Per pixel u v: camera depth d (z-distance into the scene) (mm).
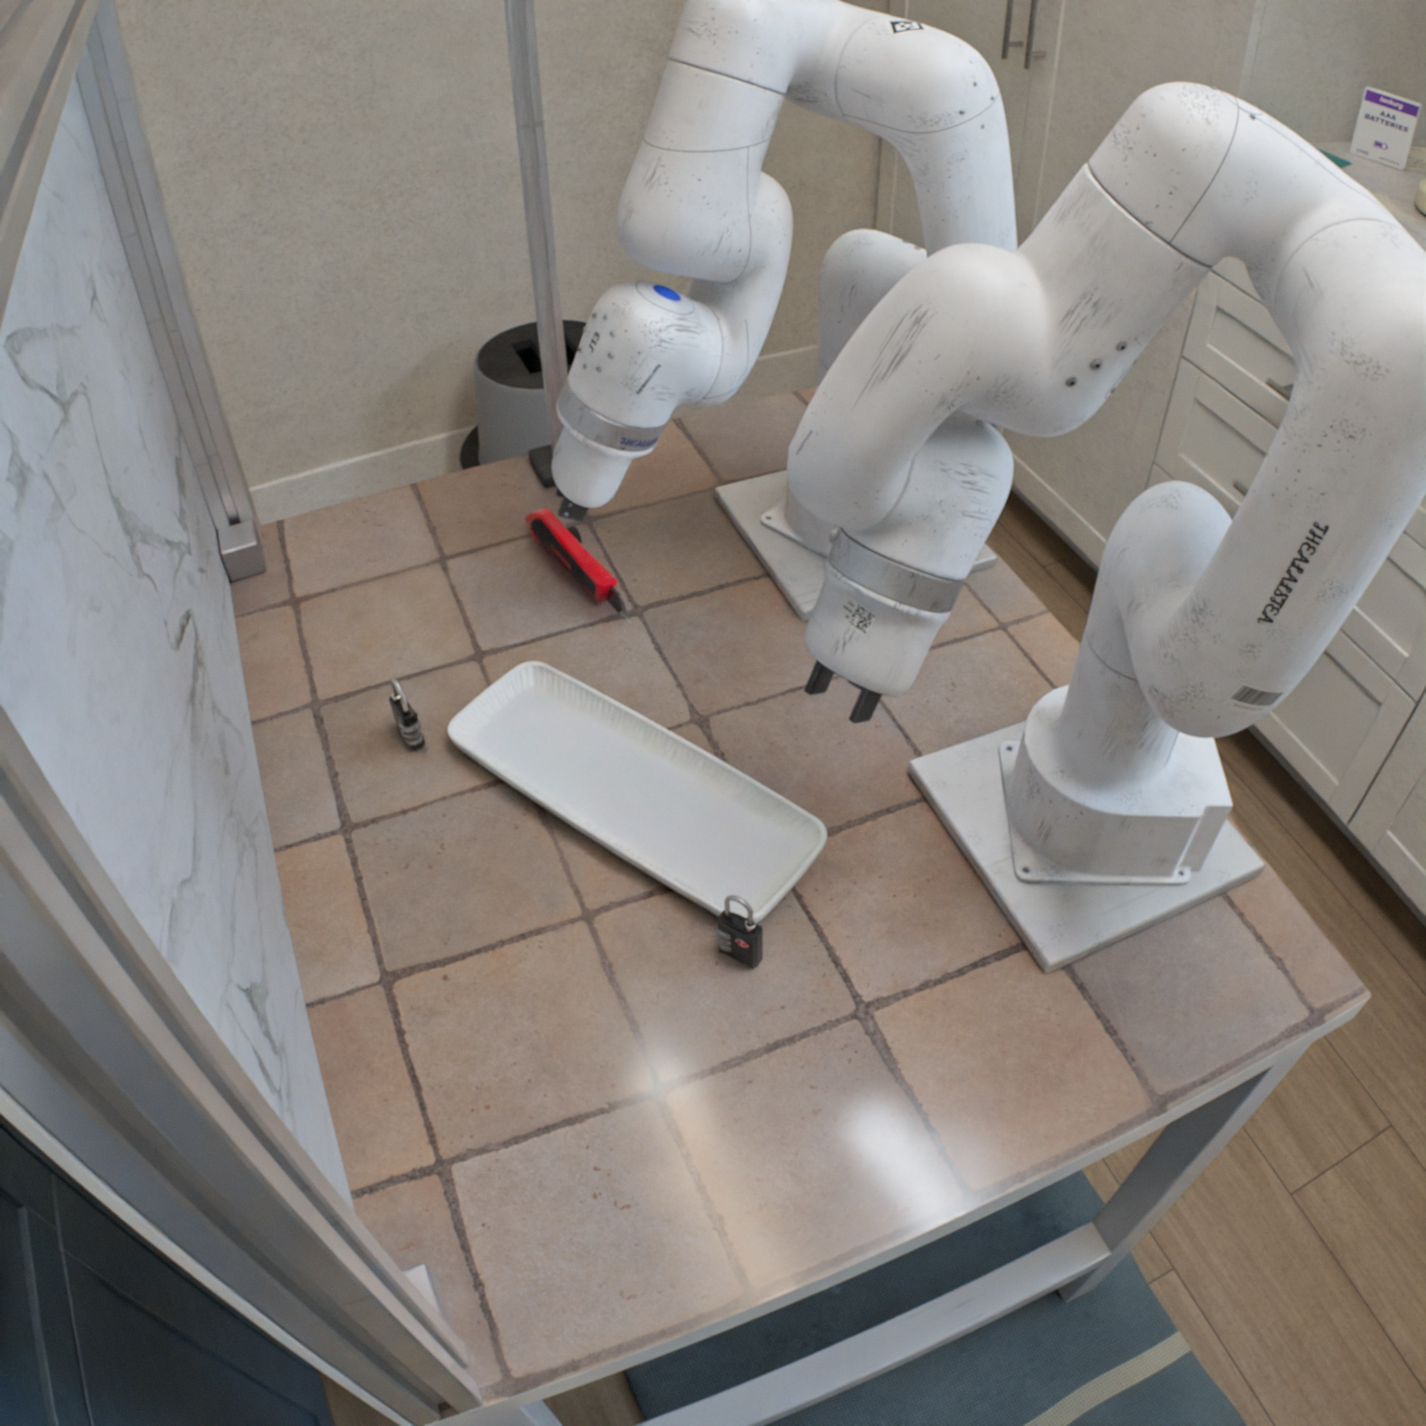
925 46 645
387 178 1895
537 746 892
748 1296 613
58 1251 625
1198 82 1410
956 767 864
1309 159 458
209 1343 829
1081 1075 702
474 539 1080
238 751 805
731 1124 687
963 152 676
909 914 790
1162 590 589
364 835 841
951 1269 1302
